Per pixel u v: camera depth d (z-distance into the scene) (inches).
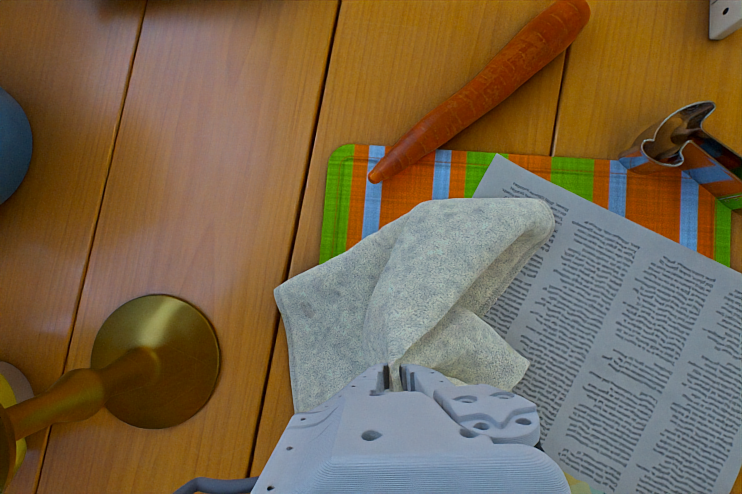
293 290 8.35
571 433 8.18
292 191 9.06
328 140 9.10
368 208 8.80
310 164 9.11
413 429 2.92
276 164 9.13
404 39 9.18
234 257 9.03
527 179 8.58
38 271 9.28
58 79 9.61
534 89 8.92
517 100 8.92
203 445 8.76
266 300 8.92
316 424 3.58
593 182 8.55
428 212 7.78
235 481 3.54
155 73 9.48
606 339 8.26
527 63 8.04
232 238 9.07
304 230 8.98
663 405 8.11
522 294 8.40
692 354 8.15
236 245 9.05
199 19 9.51
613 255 8.40
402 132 9.02
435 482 2.54
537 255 8.47
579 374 8.24
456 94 8.24
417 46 9.15
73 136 9.48
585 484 8.09
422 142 8.16
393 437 2.82
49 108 9.57
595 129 8.78
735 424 8.02
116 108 9.47
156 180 9.28
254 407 8.76
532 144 8.83
